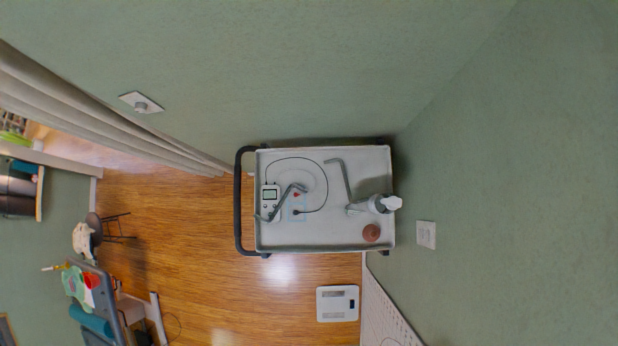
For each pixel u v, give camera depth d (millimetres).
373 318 1028
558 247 138
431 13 225
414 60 338
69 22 137
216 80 392
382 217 705
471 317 282
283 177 743
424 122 539
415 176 620
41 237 882
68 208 1276
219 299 1456
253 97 477
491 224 279
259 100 494
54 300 815
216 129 664
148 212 1600
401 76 394
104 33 193
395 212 813
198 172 1228
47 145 1879
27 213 715
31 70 159
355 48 319
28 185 758
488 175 293
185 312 1438
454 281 369
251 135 743
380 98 493
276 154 758
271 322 1411
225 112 545
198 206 1589
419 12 228
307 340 1372
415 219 615
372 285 1120
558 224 144
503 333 189
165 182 1637
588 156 105
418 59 334
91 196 1607
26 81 156
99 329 765
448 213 426
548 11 111
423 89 437
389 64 358
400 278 711
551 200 160
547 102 158
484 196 303
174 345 1373
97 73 274
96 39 196
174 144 764
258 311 1431
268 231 715
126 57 263
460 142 377
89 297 882
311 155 751
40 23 100
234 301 1450
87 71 256
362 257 1462
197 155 943
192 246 1537
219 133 703
